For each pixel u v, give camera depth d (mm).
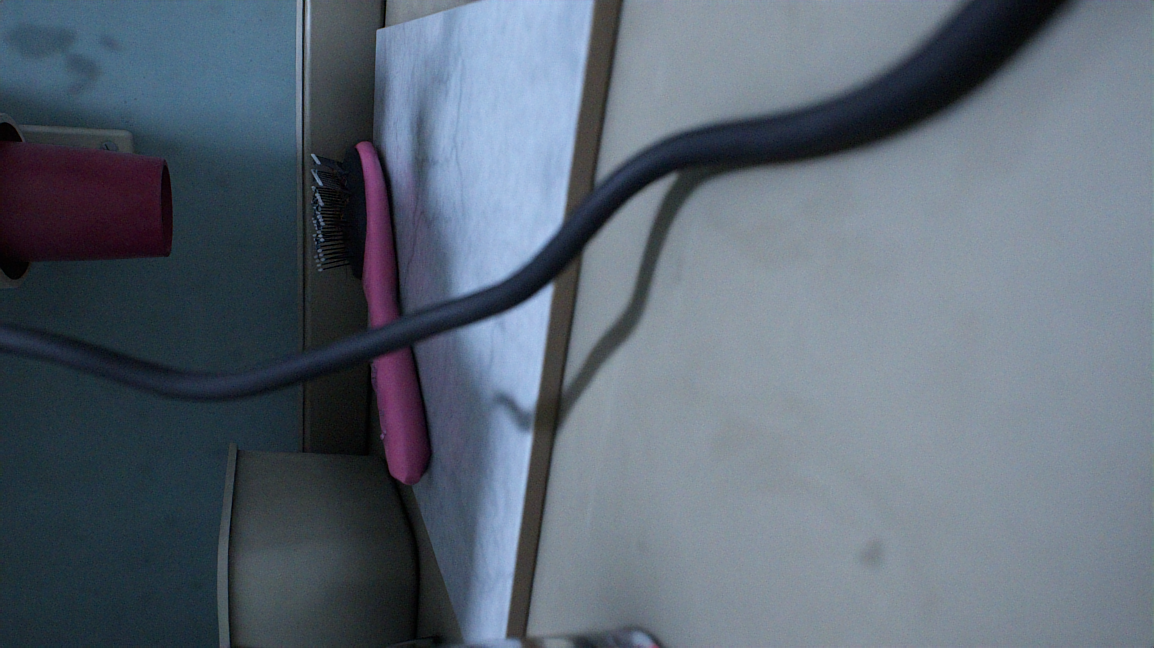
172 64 401
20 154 315
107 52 388
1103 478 59
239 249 452
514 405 184
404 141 325
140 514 506
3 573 493
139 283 443
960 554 73
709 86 113
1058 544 63
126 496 497
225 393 134
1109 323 59
